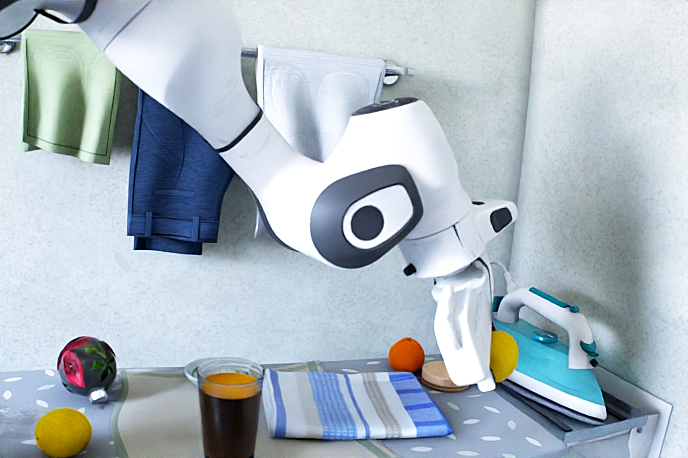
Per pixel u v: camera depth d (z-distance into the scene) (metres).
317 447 0.695
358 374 0.871
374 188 0.539
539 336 0.922
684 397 0.822
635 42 0.933
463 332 0.575
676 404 0.835
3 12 0.401
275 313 1.100
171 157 0.903
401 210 0.554
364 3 1.058
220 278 1.053
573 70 1.082
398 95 1.111
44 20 0.875
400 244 0.624
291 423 0.708
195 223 0.925
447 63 1.135
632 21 0.937
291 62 0.951
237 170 0.621
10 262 0.920
